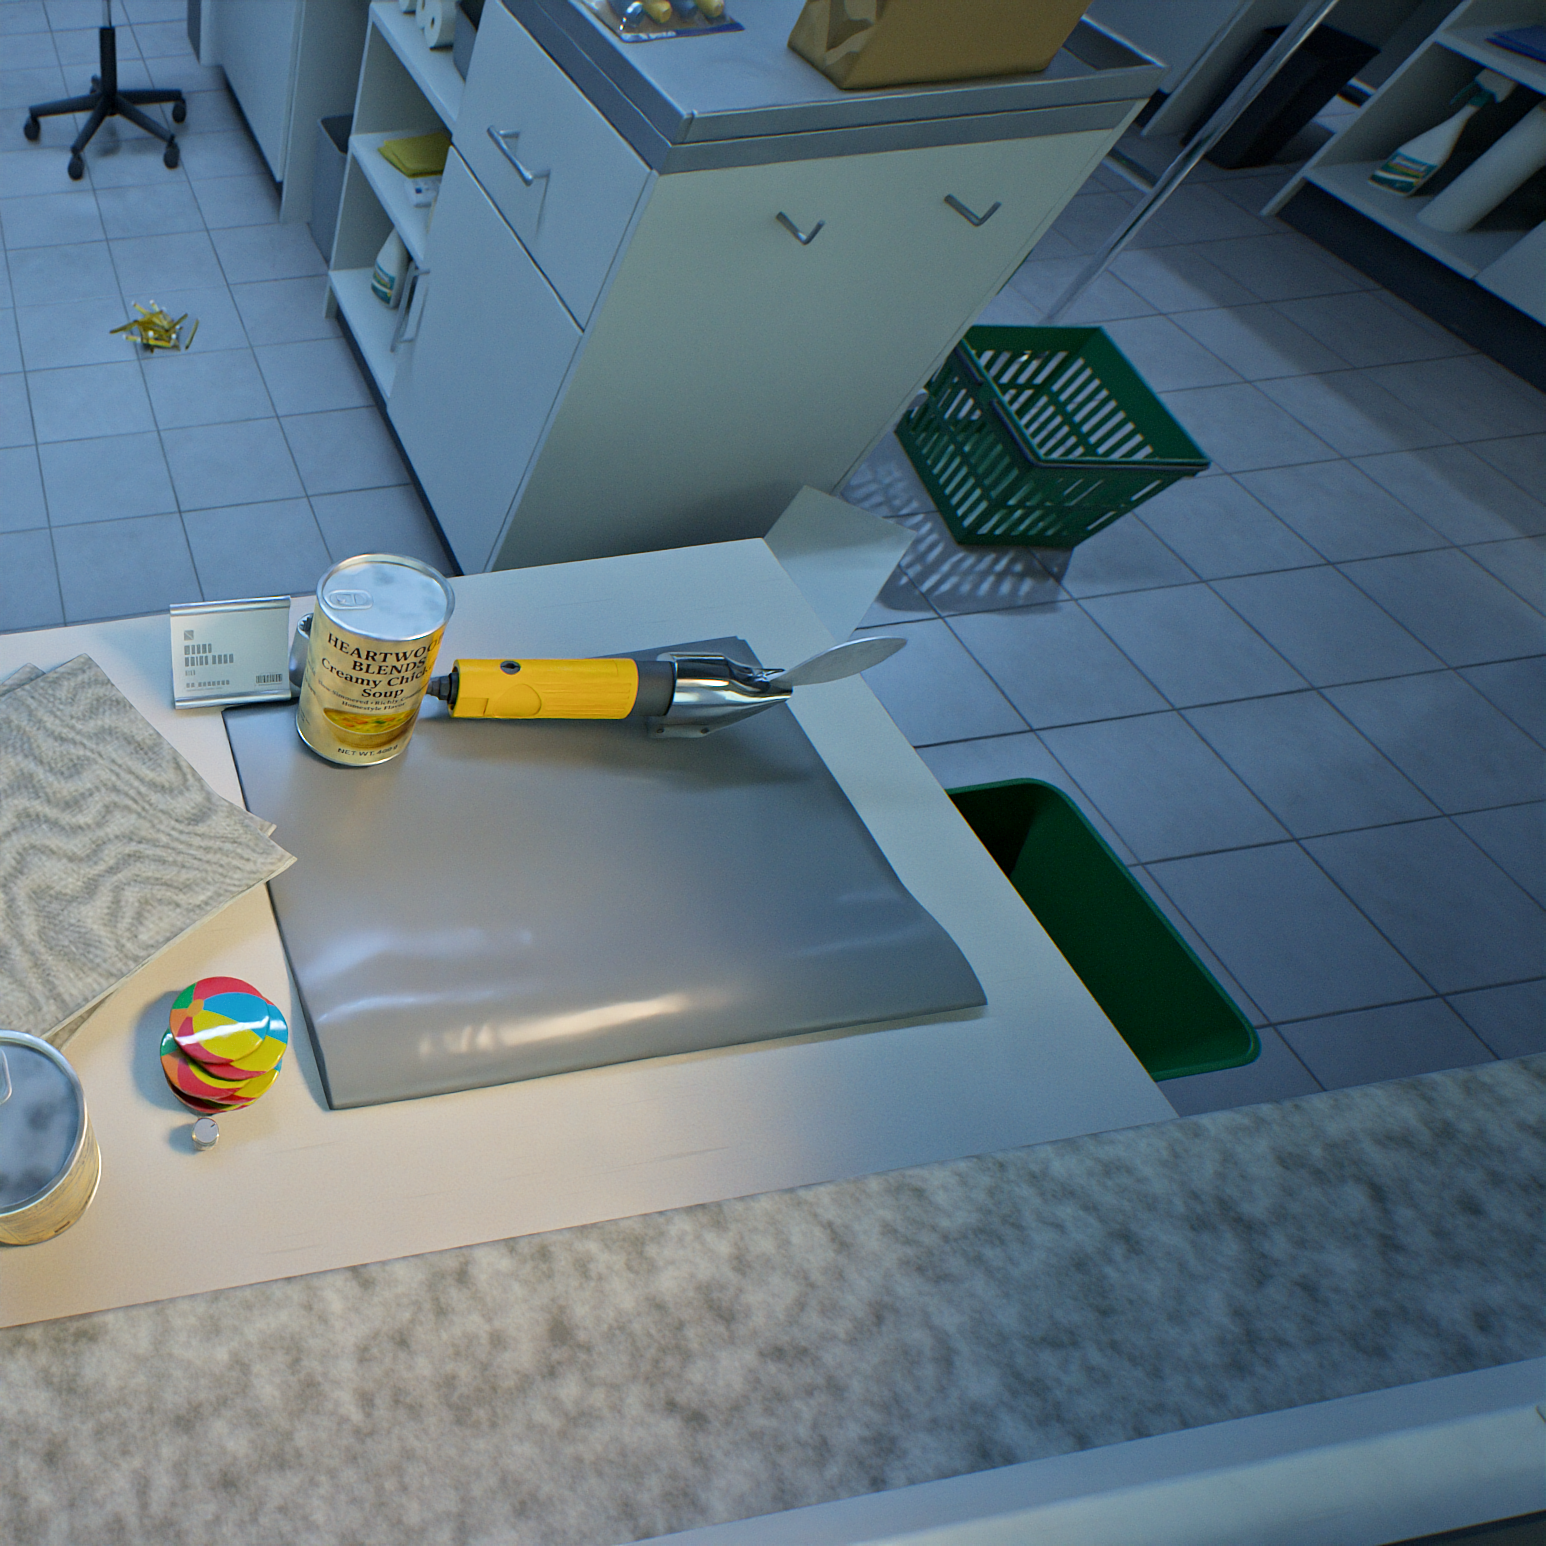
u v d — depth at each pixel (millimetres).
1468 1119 429
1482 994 1395
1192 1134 428
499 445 1533
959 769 1618
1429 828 1541
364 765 590
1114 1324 389
